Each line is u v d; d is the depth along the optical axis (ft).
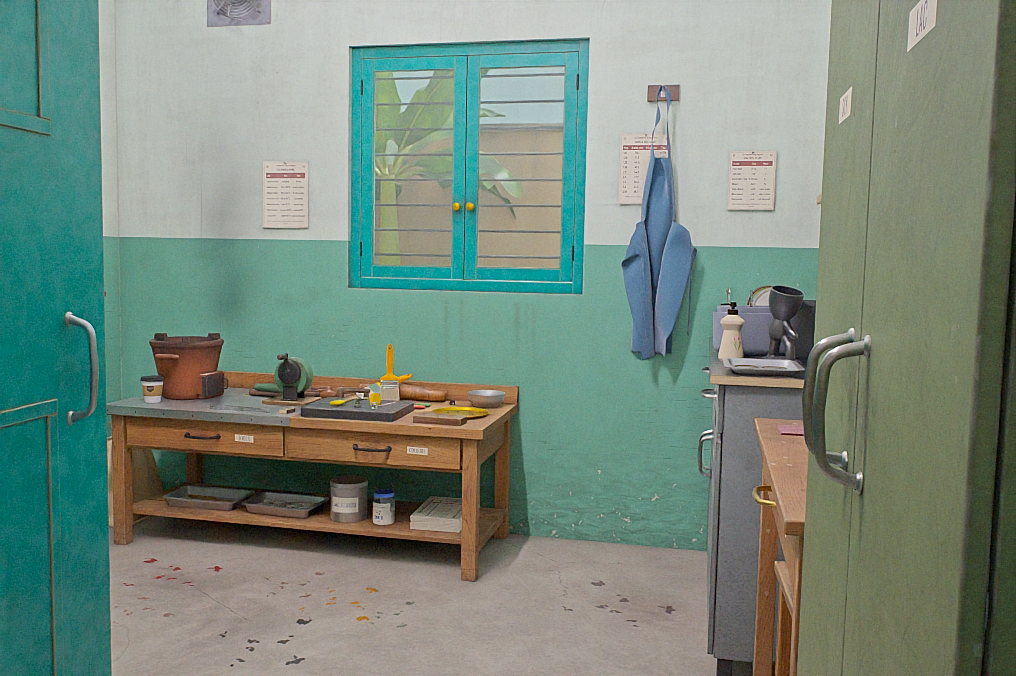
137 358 13.239
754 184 11.027
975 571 1.654
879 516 2.427
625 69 11.298
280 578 10.302
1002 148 1.586
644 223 11.300
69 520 4.443
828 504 3.386
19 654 4.102
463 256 12.082
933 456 1.890
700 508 11.540
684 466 11.542
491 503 12.177
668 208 11.111
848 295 3.111
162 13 12.685
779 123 10.935
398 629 8.959
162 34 12.712
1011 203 1.591
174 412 10.927
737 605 7.698
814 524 3.767
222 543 11.501
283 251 12.566
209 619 9.111
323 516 11.339
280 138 12.436
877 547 2.436
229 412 10.803
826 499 3.444
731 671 7.779
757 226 11.093
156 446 11.133
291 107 12.361
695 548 11.598
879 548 2.409
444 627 9.030
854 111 3.144
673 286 11.073
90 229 4.538
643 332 11.174
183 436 11.035
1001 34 1.573
